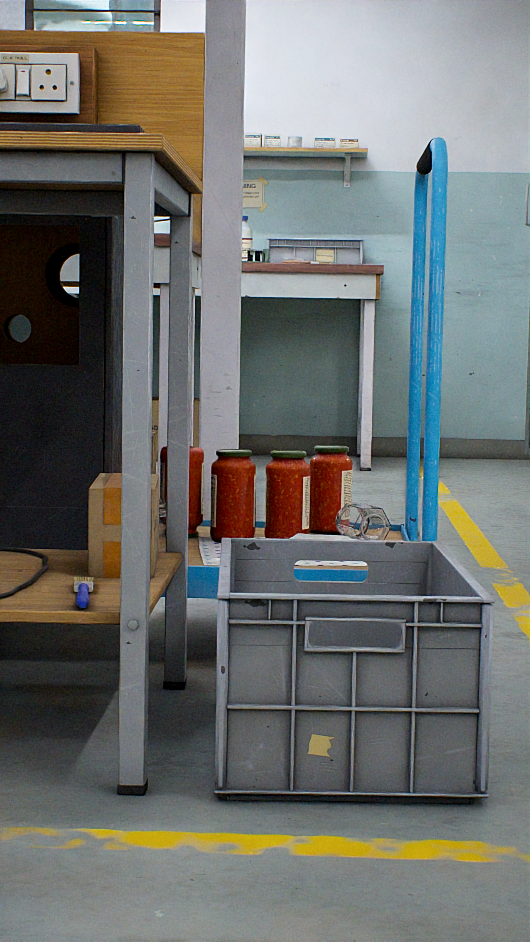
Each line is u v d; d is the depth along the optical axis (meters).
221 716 1.889
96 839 1.760
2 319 2.823
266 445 7.007
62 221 2.537
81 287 2.545
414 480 3.091
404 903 1.583
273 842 1.759
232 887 1.618
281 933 1.499
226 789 1.903
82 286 2.545
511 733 2.253
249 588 2.366
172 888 1.612
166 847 1.737
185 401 2.439
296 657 1.894
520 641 2.916
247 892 1.605
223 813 1.861
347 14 6.826
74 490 2.576
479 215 6.881
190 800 1.909
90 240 2.538
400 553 2.363
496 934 1.507
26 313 2.820
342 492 3.066
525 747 2.179
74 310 2.816
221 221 4.152
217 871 1.664
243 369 6.984
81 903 1.567
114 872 1.656
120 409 2.663
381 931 1.509
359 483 5.781
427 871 1.677
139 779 1.922
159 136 1.836
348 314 6.943
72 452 2.570
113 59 2.425
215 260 4.162
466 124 6.848
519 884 1.643
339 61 6.845
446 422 6.969
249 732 1.902
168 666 2.478
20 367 2.561
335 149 6.672
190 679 2.554
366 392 6.253
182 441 2.445
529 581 3.610
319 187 6.898
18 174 1.865
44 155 1.861
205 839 1.765
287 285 6.209
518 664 2.716
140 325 1.871
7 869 1.660
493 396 6.950
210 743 2.168
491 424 6.962
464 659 1.896
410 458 3.088
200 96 2.425
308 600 1.888
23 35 2.427
